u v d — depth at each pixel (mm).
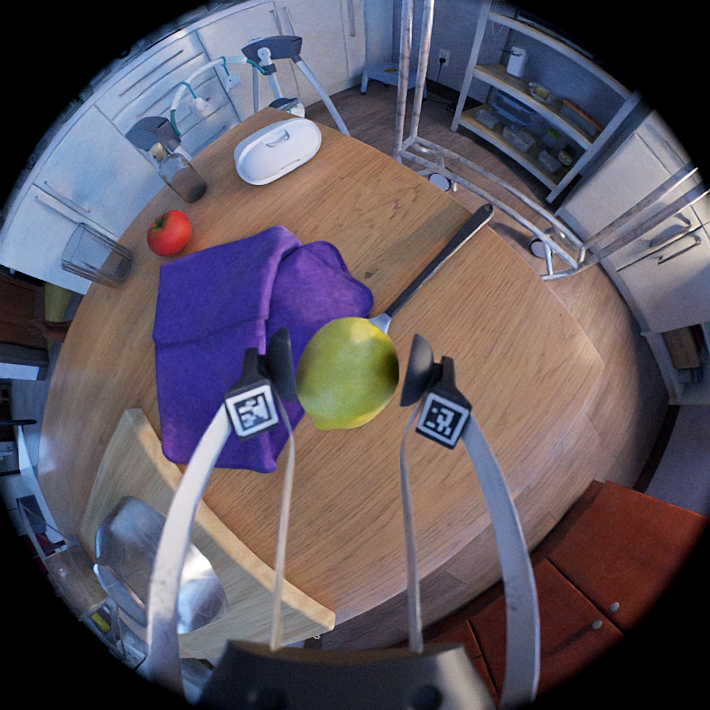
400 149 613
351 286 209
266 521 197
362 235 219
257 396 90
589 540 473
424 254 214
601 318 792
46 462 221
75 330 238
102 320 233
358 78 967
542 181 792
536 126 739
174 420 209
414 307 210
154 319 225
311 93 884
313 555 191
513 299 206
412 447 198
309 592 185
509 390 198
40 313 954
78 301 975
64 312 987
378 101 983
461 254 213
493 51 455
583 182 623
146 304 228
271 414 96
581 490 720
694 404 478
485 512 187
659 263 441
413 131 595
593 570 357
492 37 366
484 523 186
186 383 212
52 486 214
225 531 188
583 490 719
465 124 831
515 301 206
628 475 694
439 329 207
